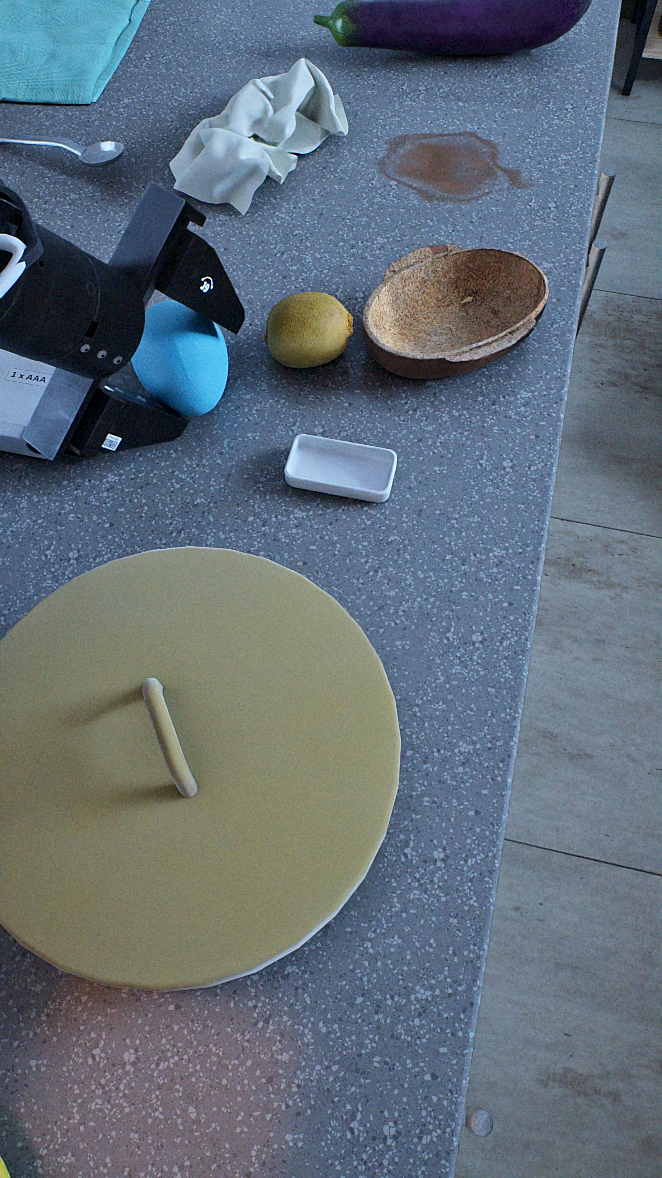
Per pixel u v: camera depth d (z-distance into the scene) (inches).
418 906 15.94
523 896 49.76
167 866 13.92
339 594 18.97
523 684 17.92
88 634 15.90
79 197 25.23
